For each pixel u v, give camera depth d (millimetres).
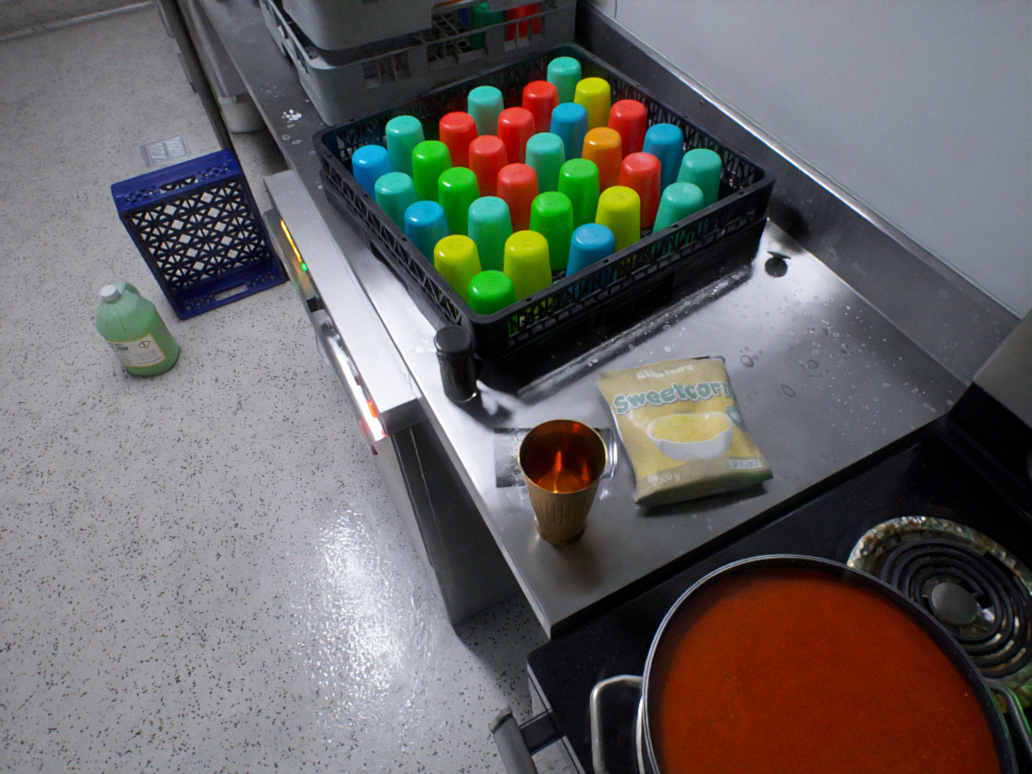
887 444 809
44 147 2909
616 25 1242
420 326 949
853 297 956
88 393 2083
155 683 1560
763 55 975
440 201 1007
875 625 580
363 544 1752
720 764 521
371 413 972
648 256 903
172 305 2198
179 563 1736
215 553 1750
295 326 2227
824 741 528
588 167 994
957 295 823
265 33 1494
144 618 1652
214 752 1469
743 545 748
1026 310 775
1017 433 736
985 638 665
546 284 930
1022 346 692
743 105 1048
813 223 985
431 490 1139
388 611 1644
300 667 1571
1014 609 712
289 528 1786
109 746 1483
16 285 2388
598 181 1003
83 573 1728
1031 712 639
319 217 1143
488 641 1594
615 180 1073
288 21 1461
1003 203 752
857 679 554
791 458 802
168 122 2998
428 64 1234
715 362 856
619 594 727
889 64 809
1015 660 683
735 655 569
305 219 1204
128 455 1941
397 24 1152
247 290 2320
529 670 696
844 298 956
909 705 541
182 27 1961
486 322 809
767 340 913
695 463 749
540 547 744
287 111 1298
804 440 816
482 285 852
